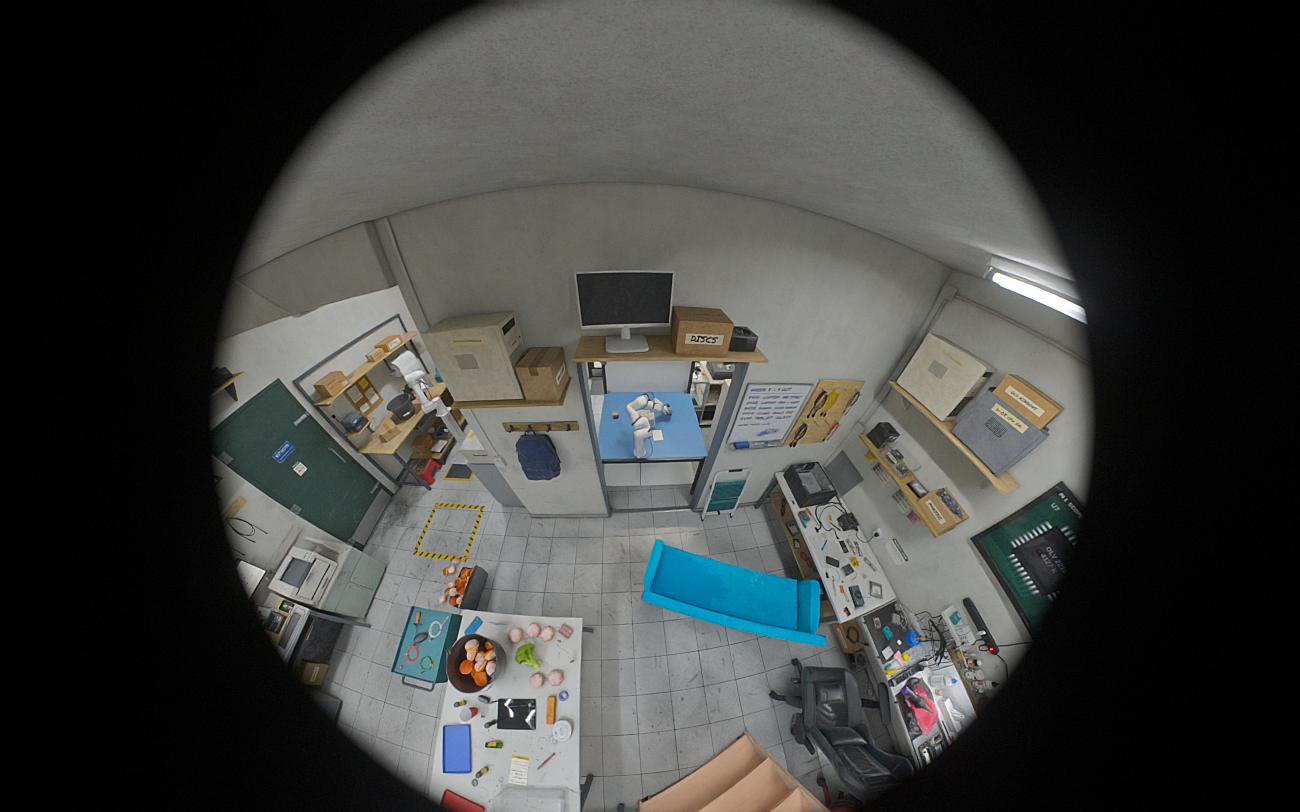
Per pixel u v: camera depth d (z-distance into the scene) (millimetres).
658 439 2566
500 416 1558
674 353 1123
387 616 1529
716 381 3293
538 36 98
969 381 908
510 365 1067
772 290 1143
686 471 2994
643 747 1151
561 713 918
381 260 770
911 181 262
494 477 2265
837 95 140
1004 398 719
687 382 3138
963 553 961
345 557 1412
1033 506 606
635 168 581
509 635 1177
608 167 568
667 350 1143
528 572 2156
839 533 1858
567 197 803
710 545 2502
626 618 1924
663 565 1930
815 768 926
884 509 1641
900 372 1507
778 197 754
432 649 1036
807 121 208
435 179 431
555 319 1160
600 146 394
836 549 1748
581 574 2205
